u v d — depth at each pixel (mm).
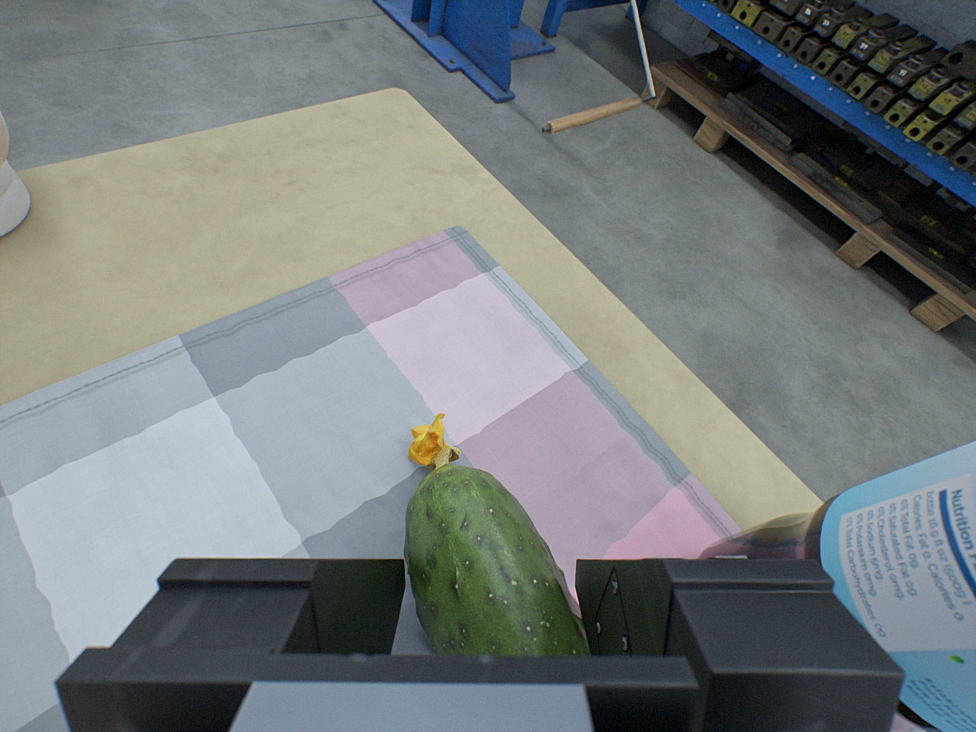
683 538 216
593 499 217
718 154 2097
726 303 1609
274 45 1880
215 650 65
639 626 95
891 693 66
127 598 165
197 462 193
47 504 175
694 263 1683
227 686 61
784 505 236
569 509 213
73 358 206
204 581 80
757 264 1750
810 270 1794
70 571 166
